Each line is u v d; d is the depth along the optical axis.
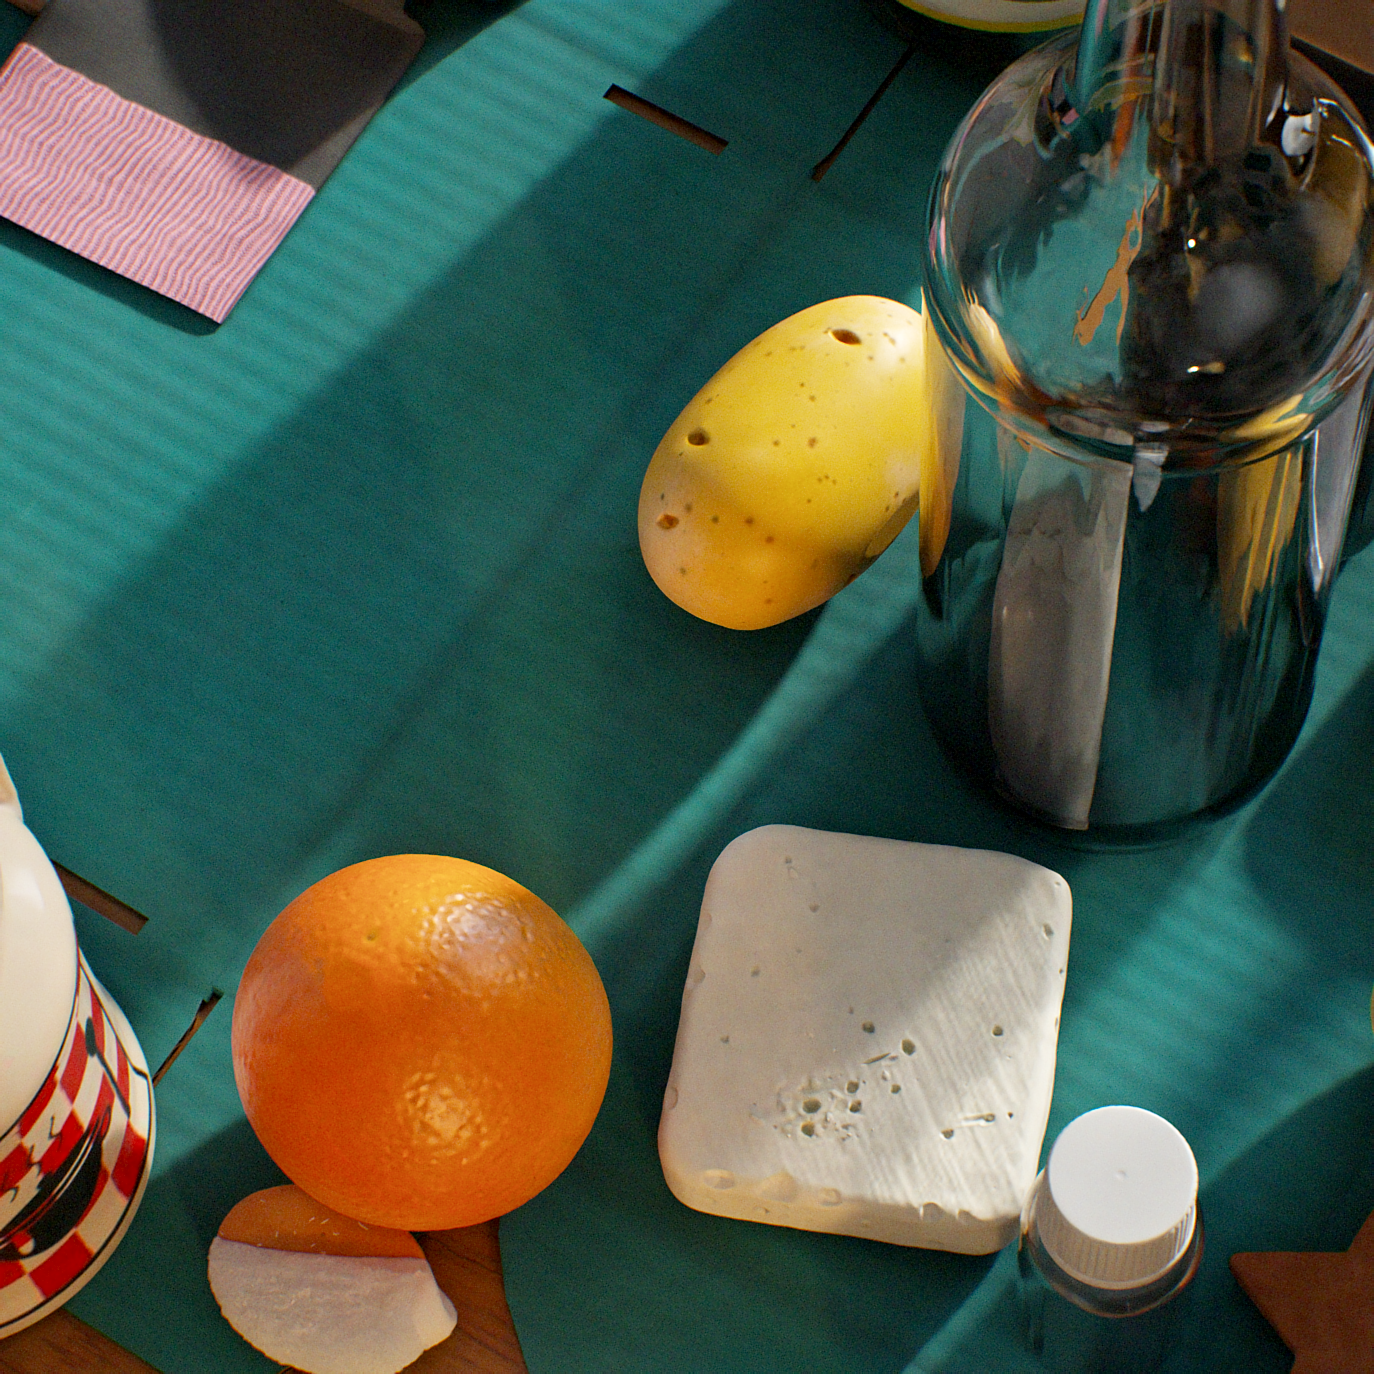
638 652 0.868
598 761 0.856
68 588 0.882
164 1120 0.824
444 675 0.868
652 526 0.834
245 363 0.906
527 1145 0.766
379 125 0.933
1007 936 0.811
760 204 0.918
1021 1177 0.787
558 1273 0.805
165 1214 0.815
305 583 0.879
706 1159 0.792
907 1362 0.793
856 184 0.920
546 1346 0.798
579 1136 0.780
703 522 0.824
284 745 0.862
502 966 0.760
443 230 0.919
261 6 0.948
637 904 0.841
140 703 0.868
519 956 0.764
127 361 0.908
